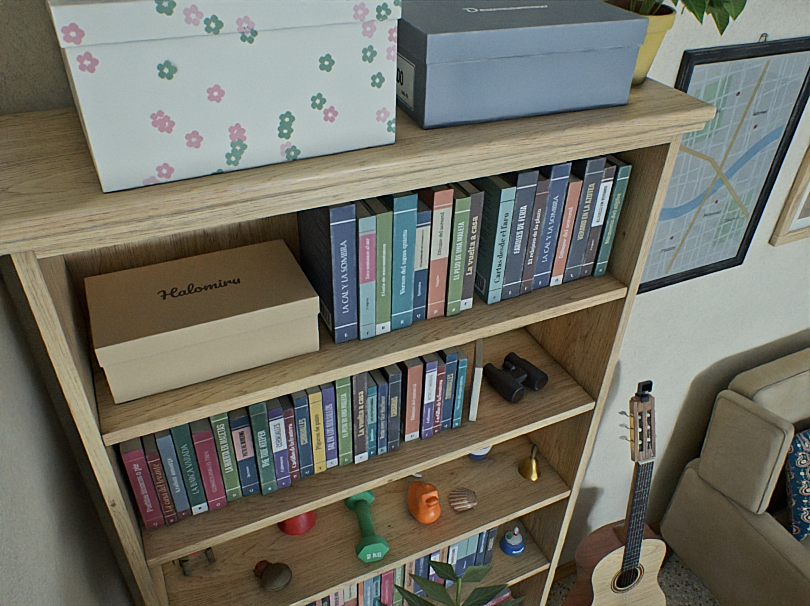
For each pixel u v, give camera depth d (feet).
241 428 3.458
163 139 2.270
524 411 4.396
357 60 2.443
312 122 2.494
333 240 3.040
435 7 2.983
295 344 3.268
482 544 5.293
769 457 6.500
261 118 2.392
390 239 3.162
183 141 2.306
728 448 6.881
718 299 6.367
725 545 7.222
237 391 3.102
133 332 2.886
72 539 3.337
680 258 5.679
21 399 2.997
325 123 2.521
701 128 3.316
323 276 3.304
